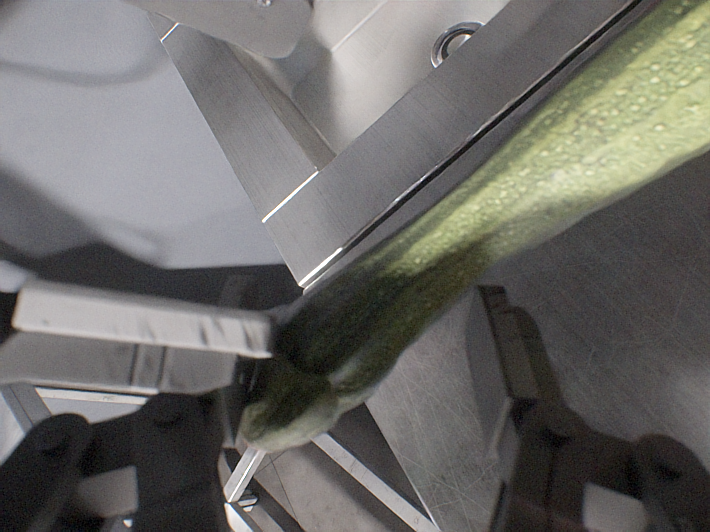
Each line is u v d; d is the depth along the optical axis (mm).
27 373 65
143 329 70
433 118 389
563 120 112
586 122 109
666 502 78
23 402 615
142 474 79
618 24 342
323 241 399
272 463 1363
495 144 356
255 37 110
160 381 74
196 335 74
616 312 284
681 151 110
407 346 123
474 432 298
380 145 404
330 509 1245
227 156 489
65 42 641
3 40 604
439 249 120
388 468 1212
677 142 108
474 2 667
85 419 87
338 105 721
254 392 116
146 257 993
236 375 107
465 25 659
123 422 92
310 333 116
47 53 640
